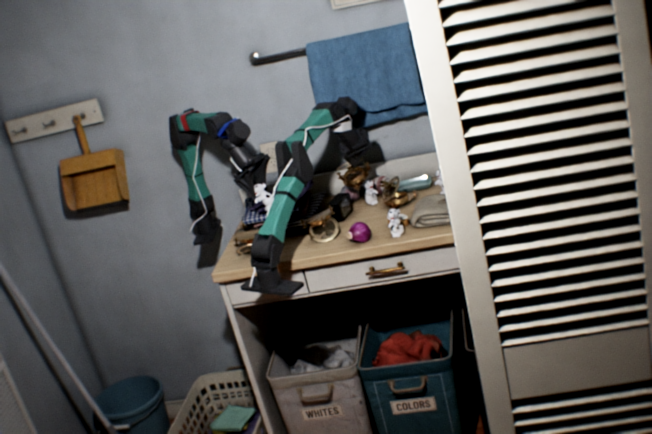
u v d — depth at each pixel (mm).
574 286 1418
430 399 2683
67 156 3114
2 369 2770
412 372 2648
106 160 2962
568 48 1277
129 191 3138
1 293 2890
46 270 3232
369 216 2723
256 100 2940
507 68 1292
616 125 1298
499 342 1479
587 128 1311
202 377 3309
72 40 2933
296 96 2917
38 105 3047
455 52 1304
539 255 1412
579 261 1411
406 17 2764
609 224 1376
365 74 2738
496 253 1412
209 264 3217
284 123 2961
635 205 1352
